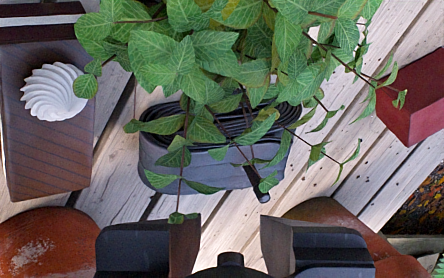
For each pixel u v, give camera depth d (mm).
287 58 184
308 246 214
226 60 191
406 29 491
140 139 395
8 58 286
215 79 243
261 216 278
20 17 302
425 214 2863
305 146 533
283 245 232
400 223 2794
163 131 220
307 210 589
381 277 503
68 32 299
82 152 352
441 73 501
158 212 500
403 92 250
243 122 409
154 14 223
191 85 168
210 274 187
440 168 2600
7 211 416
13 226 412
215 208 546
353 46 166
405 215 2779
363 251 211
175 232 227
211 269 190
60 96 288
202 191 206
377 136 580
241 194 540
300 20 169
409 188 697
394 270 510
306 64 189
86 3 331
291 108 431
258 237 610
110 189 451
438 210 2903
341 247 214
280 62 202
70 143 343
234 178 410
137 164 445
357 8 161
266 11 191
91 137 347
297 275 202
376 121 560
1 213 415
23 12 305
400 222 2789
